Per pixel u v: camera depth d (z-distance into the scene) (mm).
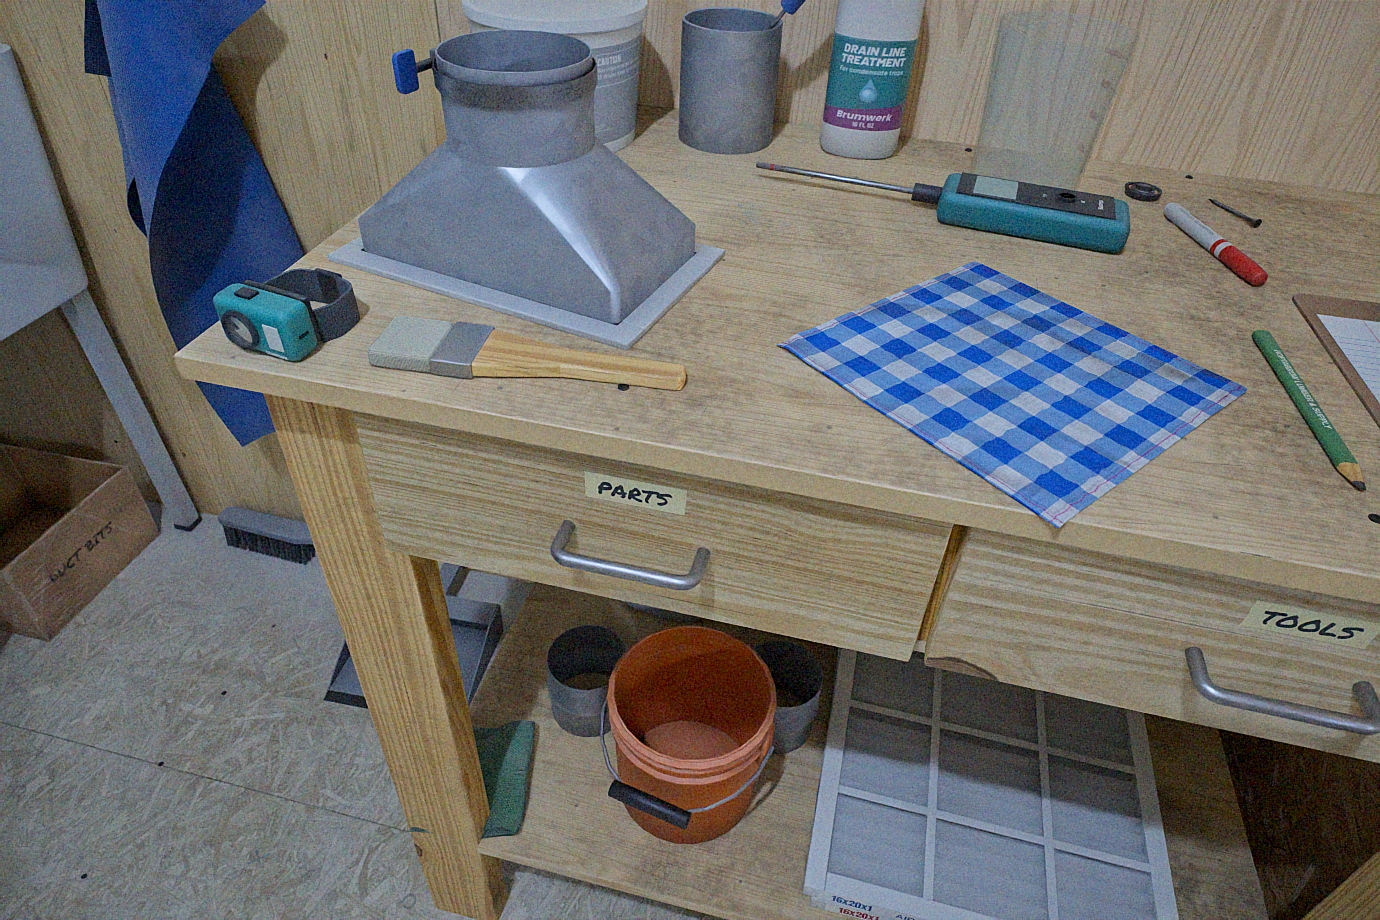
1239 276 719
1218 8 815
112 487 1518
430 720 842
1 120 1131
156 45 951
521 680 1168
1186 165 904
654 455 522
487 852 998
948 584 562
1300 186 884
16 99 1144
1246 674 537
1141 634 538
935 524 522
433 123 1074
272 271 1219
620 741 932
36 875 1156
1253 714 557
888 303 655
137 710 1354
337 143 1123
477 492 601
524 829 1009
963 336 623
